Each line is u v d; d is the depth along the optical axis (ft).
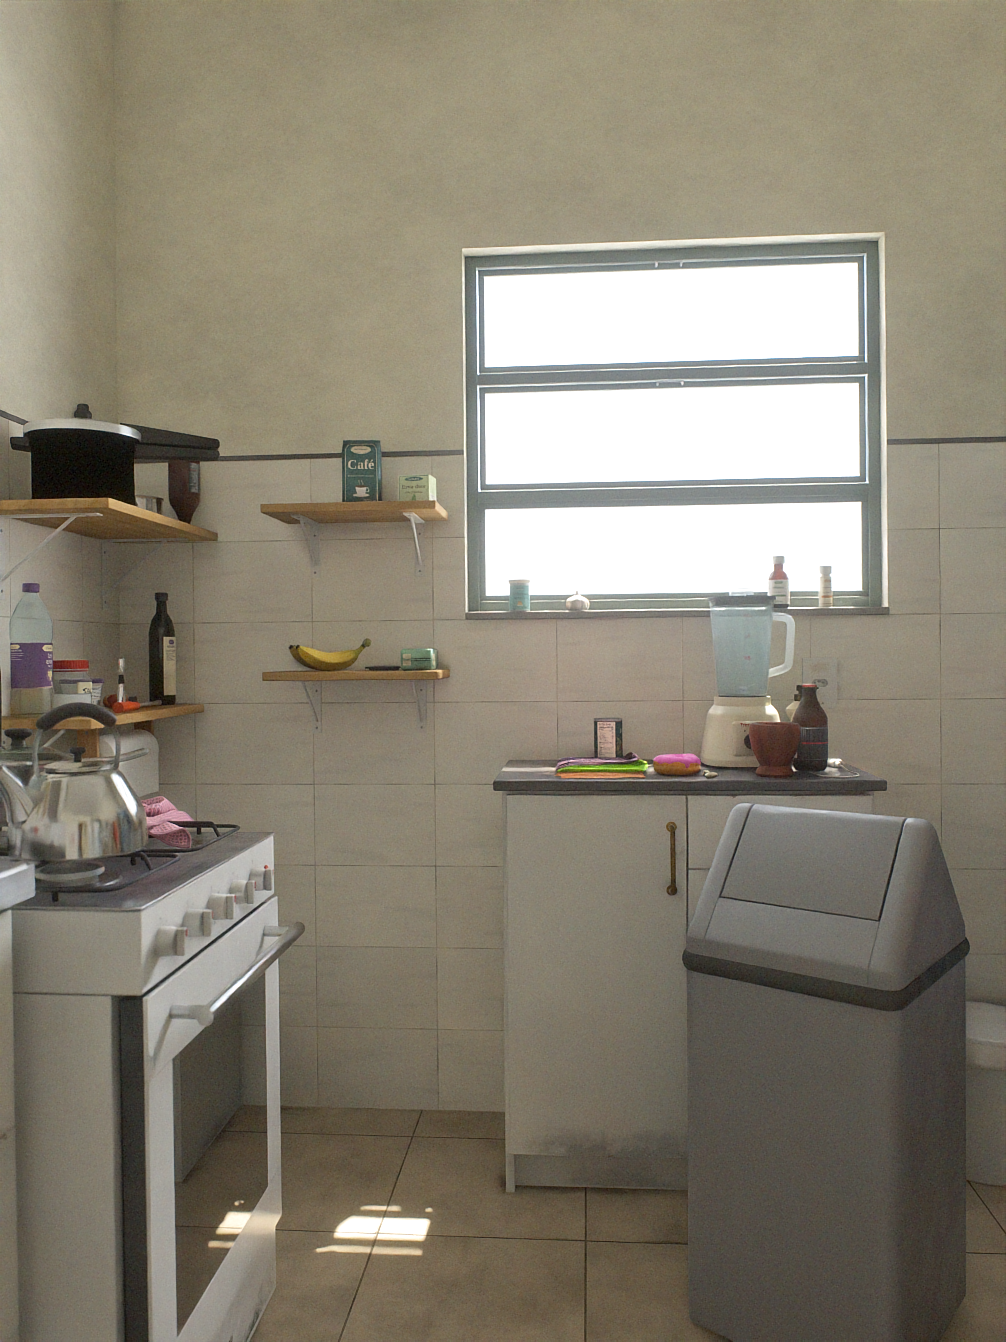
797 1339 5.123
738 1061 5.311
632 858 6.803
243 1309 5.141
